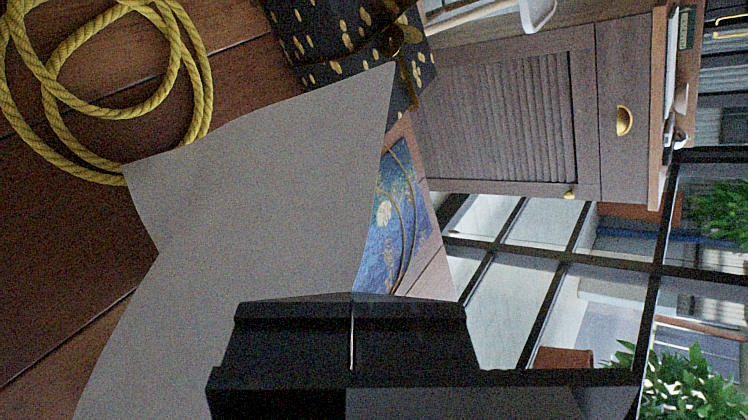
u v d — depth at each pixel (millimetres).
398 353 85
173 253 276
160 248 374
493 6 1337
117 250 349
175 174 364
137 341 247
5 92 280
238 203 260
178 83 378
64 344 325
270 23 449
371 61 449
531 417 70
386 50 453
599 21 1202
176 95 378
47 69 297
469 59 1476
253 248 235
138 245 362
